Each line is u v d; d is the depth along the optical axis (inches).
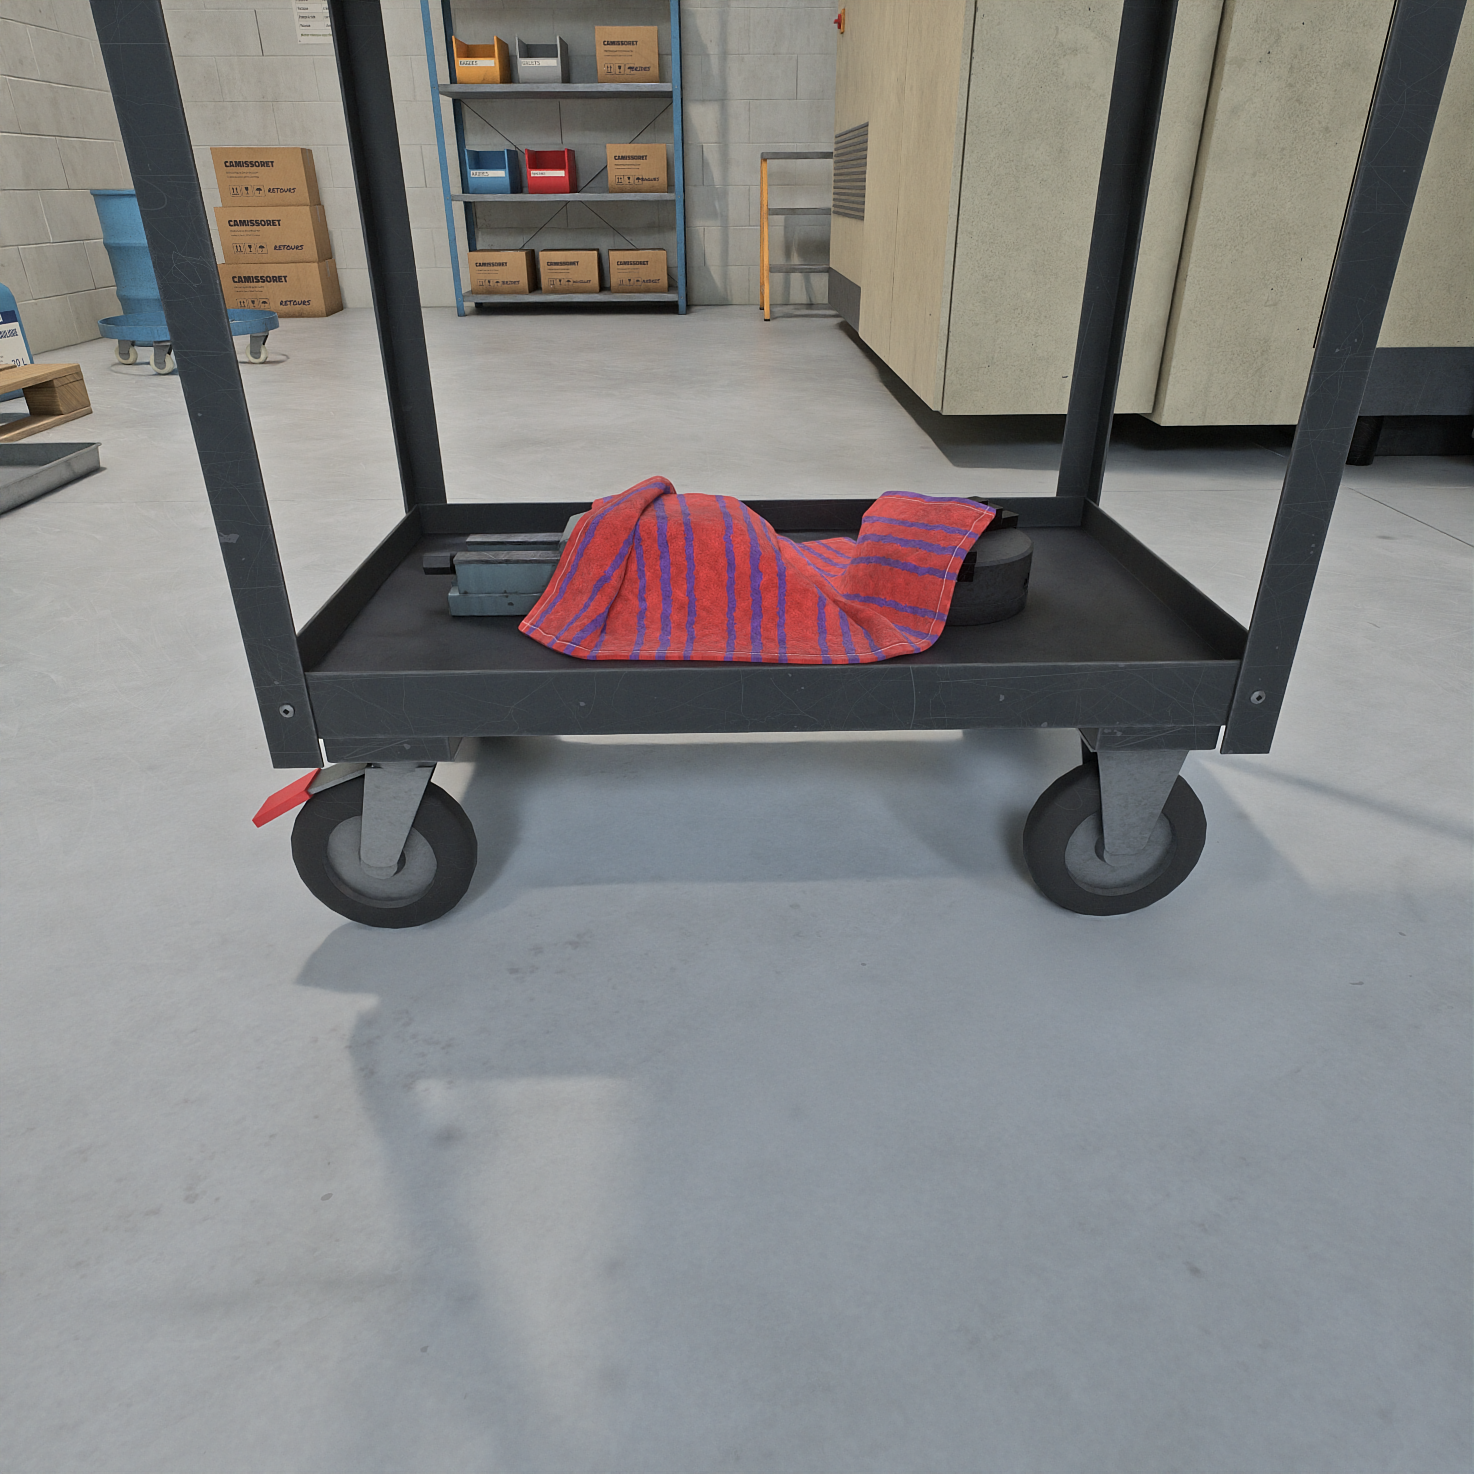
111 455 106.51
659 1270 26.18
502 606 39.48
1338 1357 24.16
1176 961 36.47
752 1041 33.17
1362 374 28.25
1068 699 32.76
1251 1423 22.88
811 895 39.96
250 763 49.35
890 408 126.75
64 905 39.64
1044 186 89.72
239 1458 22.35
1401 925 38.17
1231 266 91.16
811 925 38.34
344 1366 24.09
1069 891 37.70
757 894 40.04
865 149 149.02
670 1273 26.11
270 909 39.36
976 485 94.18
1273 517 84.71
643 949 37.19
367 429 117.31
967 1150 29.38
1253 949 37.02
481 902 39.68
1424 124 25.55
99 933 38.14
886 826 44.23
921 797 46.31
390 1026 33.84
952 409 98.17
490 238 230.42
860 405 128.57
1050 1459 22.26
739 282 235.63
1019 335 95.26
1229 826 44.10
